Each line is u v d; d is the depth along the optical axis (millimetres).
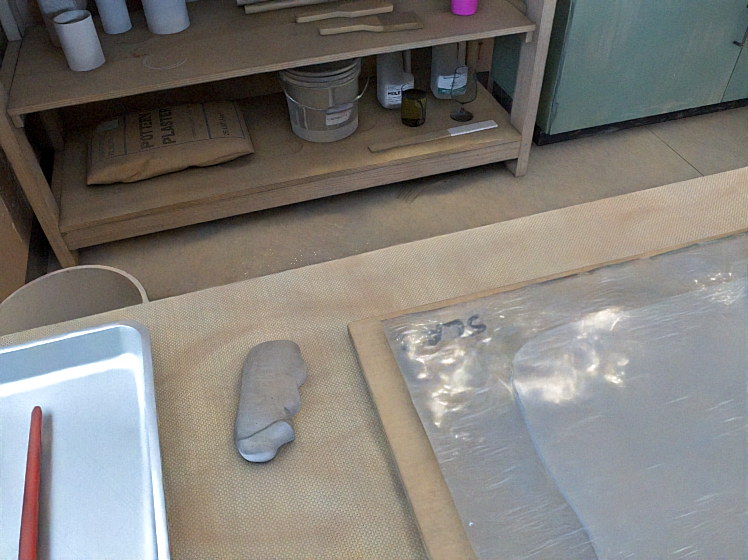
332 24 1652
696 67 2038
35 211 1579
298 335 442
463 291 470
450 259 495
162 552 304
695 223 522
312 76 1736
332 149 1870
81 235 1670
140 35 1675
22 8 1716
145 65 1542
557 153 2120
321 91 1770
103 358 420
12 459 372
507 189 1979
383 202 1941
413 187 1994
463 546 322
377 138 1910
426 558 330
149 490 355
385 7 1740
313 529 342
